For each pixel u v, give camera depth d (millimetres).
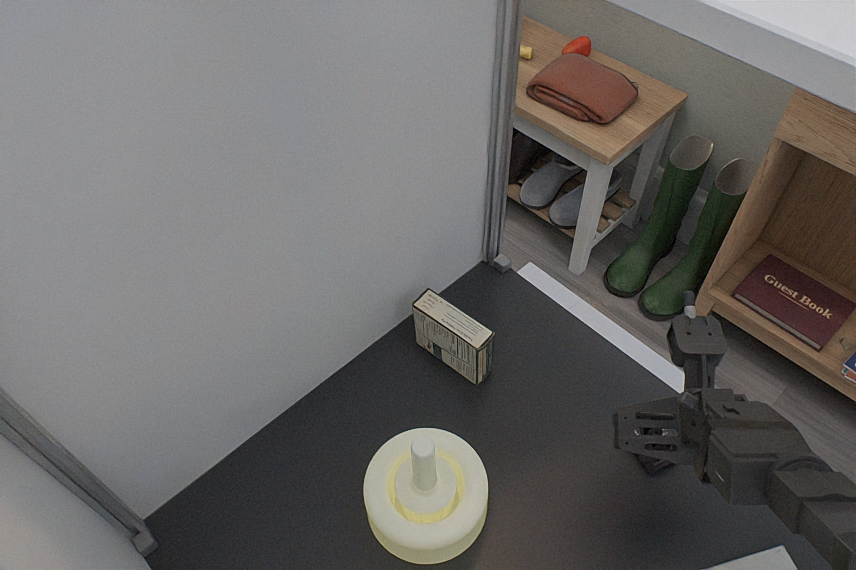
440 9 622
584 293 1850
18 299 487
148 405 654
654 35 1657
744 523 744
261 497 774
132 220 517
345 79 589
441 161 767
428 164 753
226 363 702
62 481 601
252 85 523
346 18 550
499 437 814
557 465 791
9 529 376
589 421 825
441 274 927
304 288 723
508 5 665
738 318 1603
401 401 848
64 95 426
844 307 1556
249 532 749
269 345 738
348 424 829
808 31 208
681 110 1725
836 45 203
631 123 1586
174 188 527
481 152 817
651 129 1601
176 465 745
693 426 583
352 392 857
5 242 455
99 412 612
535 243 1969
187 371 666
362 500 769
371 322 867
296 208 640
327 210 675
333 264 735
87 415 603
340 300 786
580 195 1843
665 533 739
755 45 218
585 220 1721
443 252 895
